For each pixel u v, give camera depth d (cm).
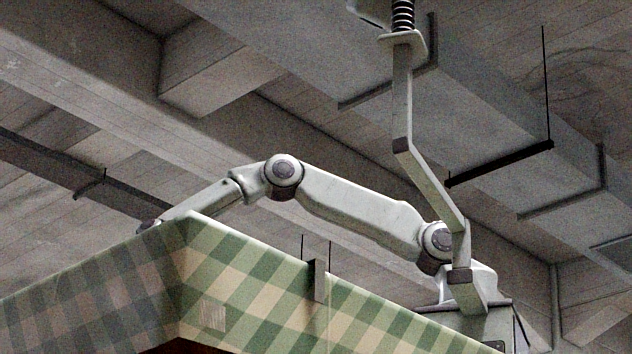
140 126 491.5
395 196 606.1
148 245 103.8
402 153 147.7
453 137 463.2
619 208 523.6
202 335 97.8
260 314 104.2
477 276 185.7
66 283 111.2
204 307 99.0
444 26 489.2
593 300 697.8
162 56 489.3
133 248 105.3
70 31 450.6
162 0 468.1
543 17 483.7
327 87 427.7
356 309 116.6
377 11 160.5
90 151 522.0
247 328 102.1
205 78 468.4
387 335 119.5
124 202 556.6
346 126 565.4
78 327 106.8
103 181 532.7
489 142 467.2
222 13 383.7
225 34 461.1
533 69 520.5
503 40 499.2
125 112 480.6
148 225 177.8
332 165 568.8
